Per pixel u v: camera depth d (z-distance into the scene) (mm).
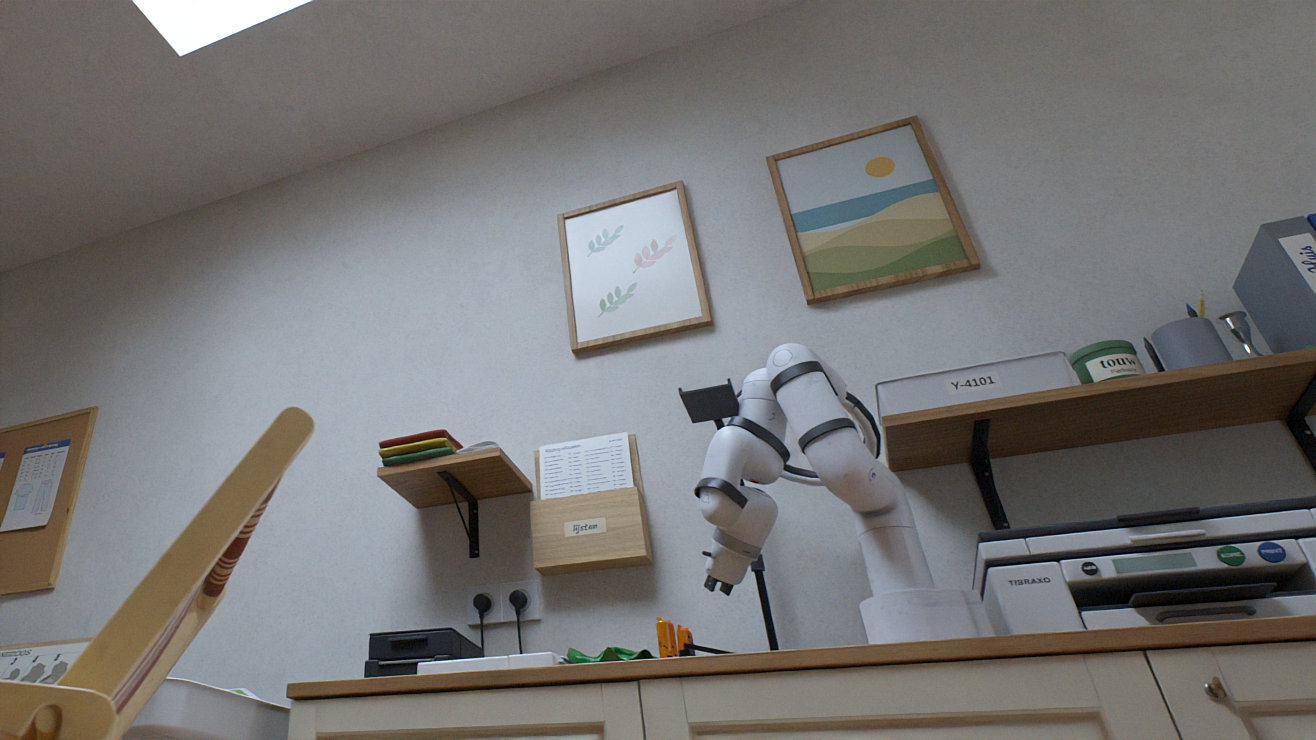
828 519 1752
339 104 2846
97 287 3324
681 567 1834
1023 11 2133
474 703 1391
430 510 2176
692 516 1877
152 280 3188
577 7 2505
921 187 2004
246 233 3077
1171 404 1478
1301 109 1741
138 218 3367
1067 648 1088
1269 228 1474
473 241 2569
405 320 2533
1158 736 1015
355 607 2134
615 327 2184
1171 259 1710
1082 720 1058
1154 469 1553
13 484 2942
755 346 2008
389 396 2418
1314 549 1106
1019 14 2134
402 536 2175
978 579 1356
